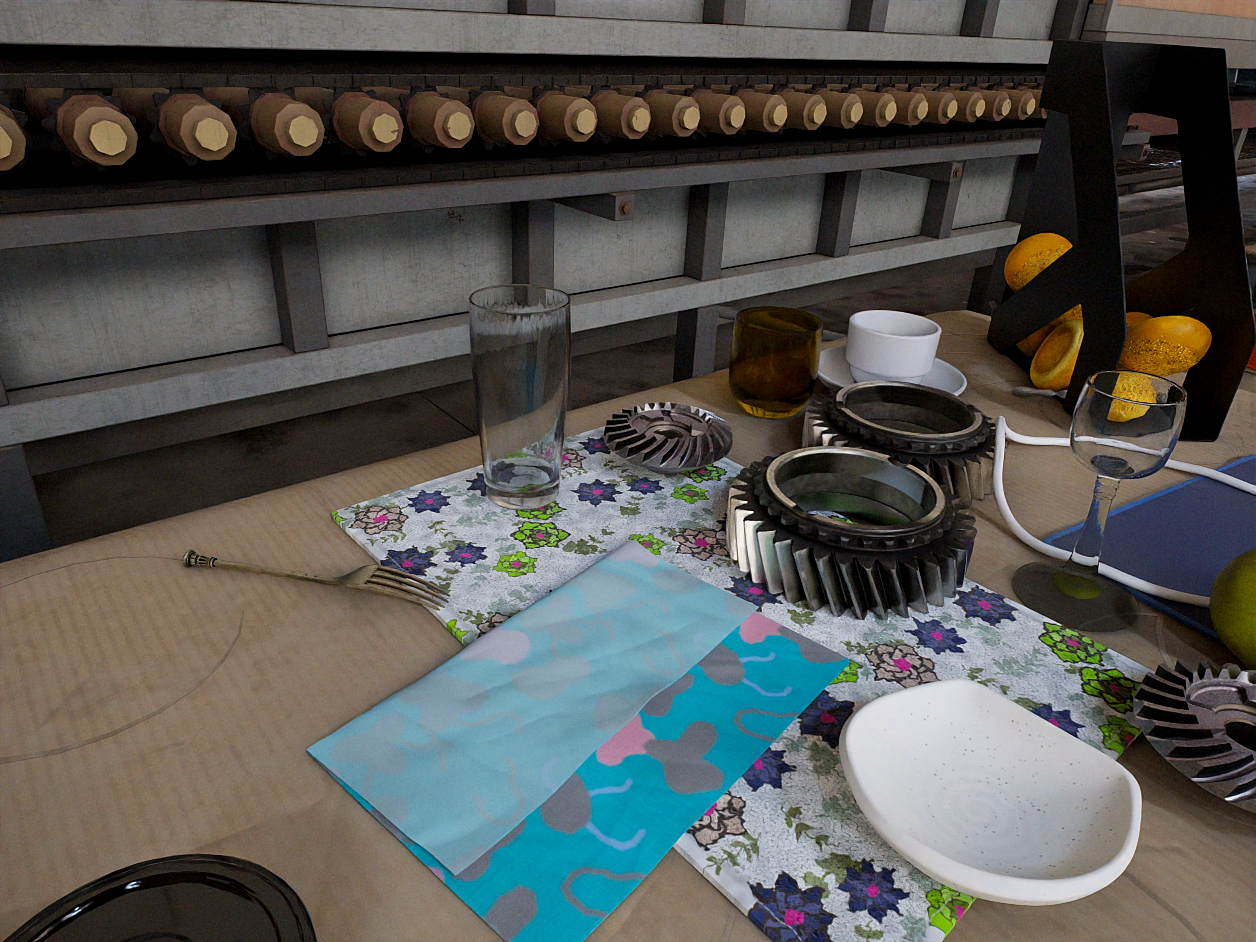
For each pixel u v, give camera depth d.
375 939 0.328
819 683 0.459
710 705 0.440
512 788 0.391
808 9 1.930
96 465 2.232
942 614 0.520
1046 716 0.446
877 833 0.376
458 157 1.556
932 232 2.490
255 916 0.228
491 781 0.395
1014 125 2.609
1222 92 0.776
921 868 0.331
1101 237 0.768
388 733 0.418
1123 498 0.672
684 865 0.362
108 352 1.328
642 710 0.435
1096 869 0.325
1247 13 3.011
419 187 1.175
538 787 0.392
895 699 0.405
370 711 0.429
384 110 1.056
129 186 1.226
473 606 0.507
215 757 0.403
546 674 0.453
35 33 1.080
